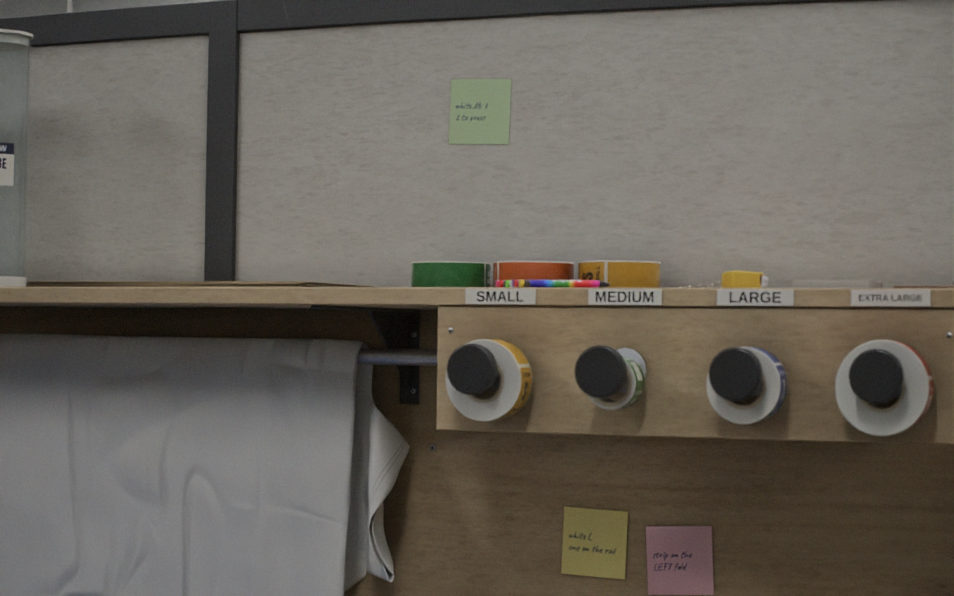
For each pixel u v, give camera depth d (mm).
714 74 2120
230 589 2212
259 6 2328
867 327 1765
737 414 1760
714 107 2119
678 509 2102
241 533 2207
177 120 2376
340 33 2293
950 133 2020
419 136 2252
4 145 2203
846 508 2032
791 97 2086
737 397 1724
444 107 2241
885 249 2045
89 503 2286
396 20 2259
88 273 2422
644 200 2148
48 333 2415
